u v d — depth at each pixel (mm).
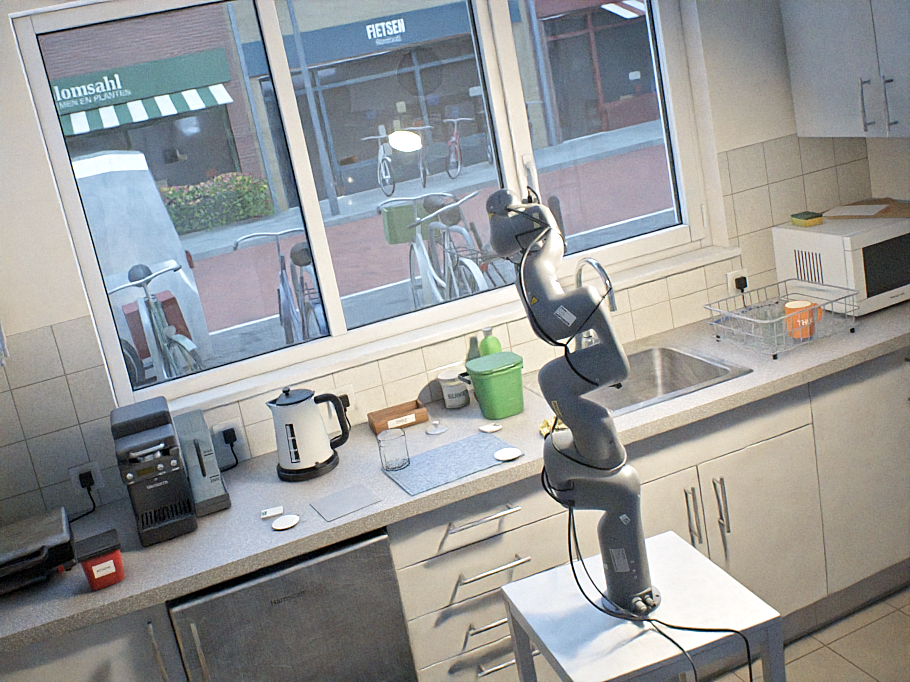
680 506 2563
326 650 2274
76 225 2651
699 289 3172
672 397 2570
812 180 3245
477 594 2418
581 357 1763
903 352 2722
